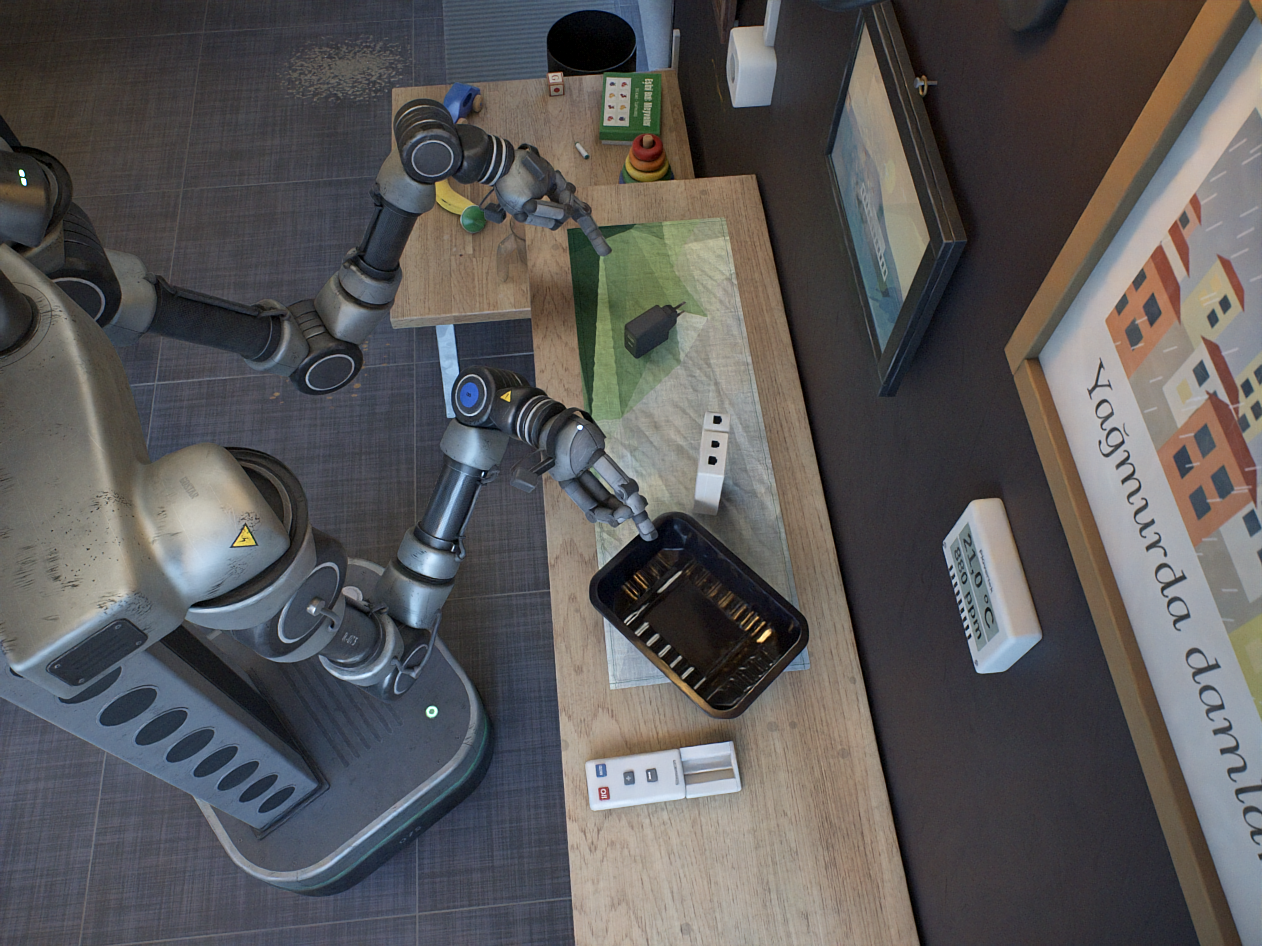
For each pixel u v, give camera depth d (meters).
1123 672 0.562
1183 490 0.509
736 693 1.134
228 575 0.783
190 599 0.784
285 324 1.304
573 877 1.049
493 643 2.100
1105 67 0.567
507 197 1.251
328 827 1.685
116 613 0.719
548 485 1.259
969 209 0.766
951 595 0.872
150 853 1.909
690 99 2.137
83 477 0.760
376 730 1.758
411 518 2.232
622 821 1.074
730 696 1.131
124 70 2.881
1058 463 0.617
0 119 2.298
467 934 1.845
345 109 2.811
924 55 0.829
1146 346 0.530
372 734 1.754
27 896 1.874
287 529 0.825
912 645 0.988
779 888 1.044
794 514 1.242
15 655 0.696
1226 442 0.472
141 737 1.197
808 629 1.116
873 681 1.134
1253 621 0.464
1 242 0.734
